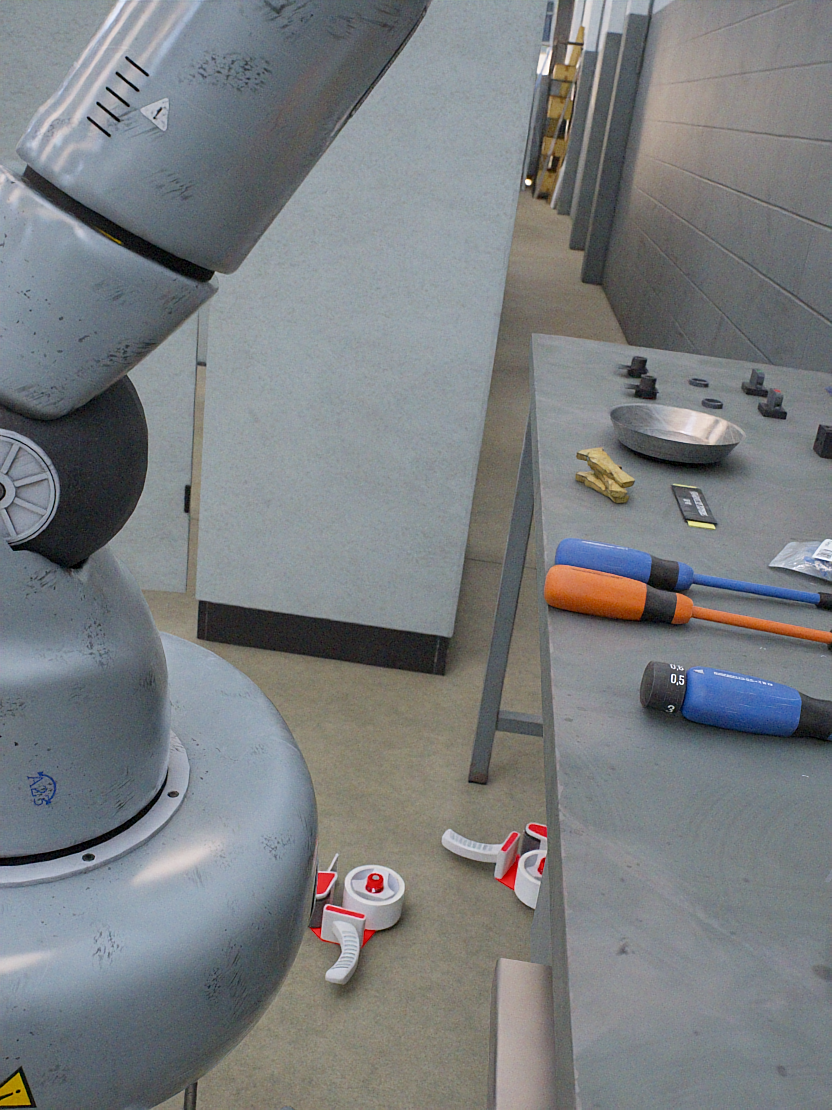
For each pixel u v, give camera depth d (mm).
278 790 595
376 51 432
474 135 2028
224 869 531
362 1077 1442
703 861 557
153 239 432
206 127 417
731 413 1453
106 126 417
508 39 1963
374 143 2048
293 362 2219
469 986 1612
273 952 546
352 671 2432
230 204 438
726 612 811
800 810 610
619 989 468
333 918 1642
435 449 2263
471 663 2535
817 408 1543
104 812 519
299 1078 1428
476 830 1958
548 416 1325
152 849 531
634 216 6954
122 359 447
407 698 2353
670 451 1174
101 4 1980
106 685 494
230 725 643
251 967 530
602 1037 442
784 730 673
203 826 553
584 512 1022
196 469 3514
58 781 497
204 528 2374
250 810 573
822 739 686
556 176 14817
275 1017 1516
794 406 1537
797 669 773
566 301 7518
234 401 2260
